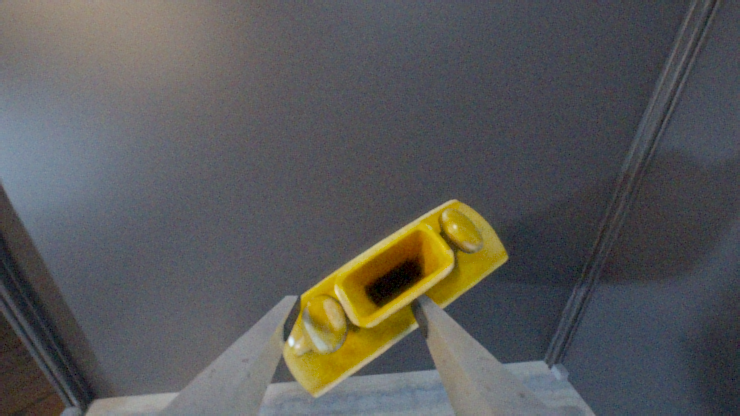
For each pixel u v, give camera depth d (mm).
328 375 183
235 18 264
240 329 420
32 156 294
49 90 272
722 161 291
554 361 504
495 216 387
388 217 369
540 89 322
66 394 414
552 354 512
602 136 355
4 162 293
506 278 436
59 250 339
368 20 277
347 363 182
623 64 321
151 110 288
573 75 320
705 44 302
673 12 304
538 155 356
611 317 414
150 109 288
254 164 322
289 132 312
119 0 250
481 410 75
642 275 370
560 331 491
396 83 303
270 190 337
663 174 344
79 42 259
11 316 347
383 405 450
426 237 151
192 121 297
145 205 328
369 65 293
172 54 271
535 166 362
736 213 281
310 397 459
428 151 338
